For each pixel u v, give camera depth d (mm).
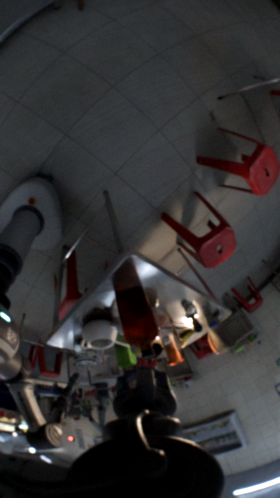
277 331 2018
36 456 2431
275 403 1319
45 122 669
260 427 1190
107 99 684
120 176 997
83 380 1471
